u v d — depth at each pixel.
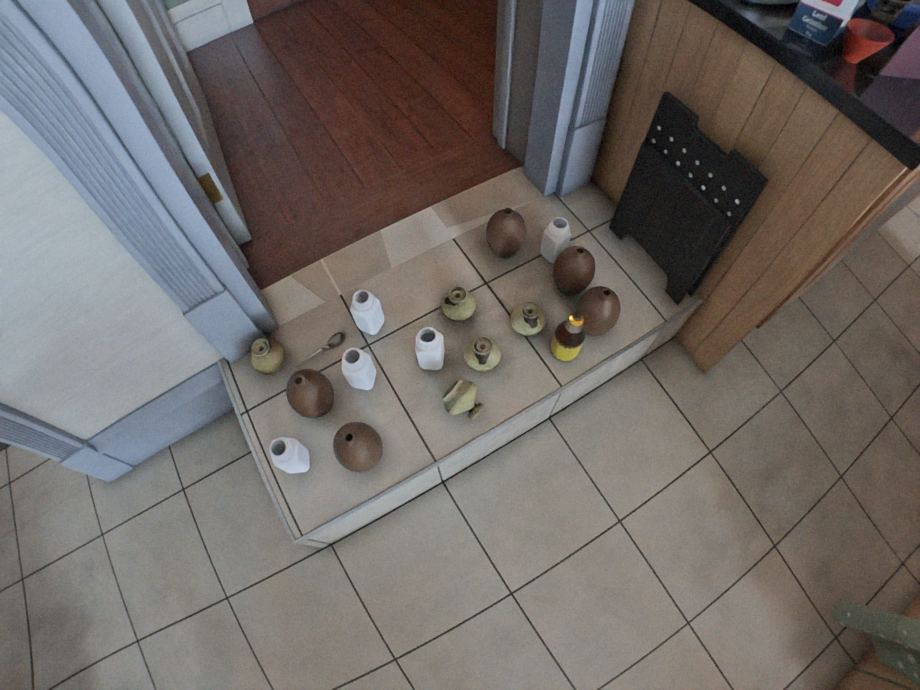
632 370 1.376
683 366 1.379
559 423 1.314
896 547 1.112
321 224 1.330
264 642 1.066
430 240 1.299
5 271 0.608
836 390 1.333
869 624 0.867
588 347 1.161
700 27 0.784
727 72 0.794
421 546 1.181
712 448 1.272
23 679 0.990
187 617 1.082
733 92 0.809
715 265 1.115
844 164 0.675
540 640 1.076
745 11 0.686
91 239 0.680
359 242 1.301
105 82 0.504
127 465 1.222
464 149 1.448
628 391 1.349
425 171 1.409
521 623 1.095
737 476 1.235
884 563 1.096
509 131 1.377
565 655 1.057
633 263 1.264
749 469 1.241
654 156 1.009
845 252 1.220
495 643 1.075
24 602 1.068
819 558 1.119
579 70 0.996
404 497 1.164
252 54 1.757
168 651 1.036
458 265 1.264
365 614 1.106
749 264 1.009
